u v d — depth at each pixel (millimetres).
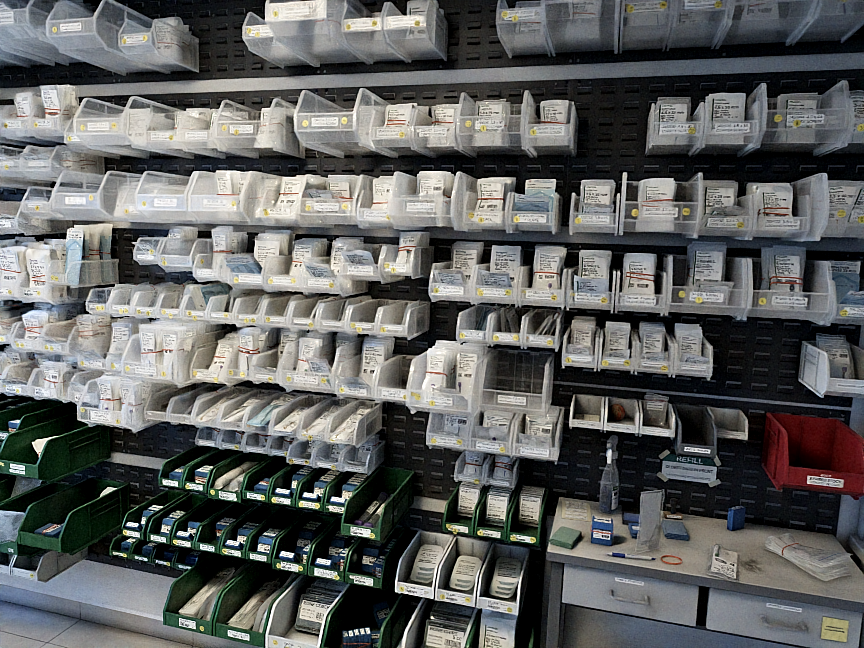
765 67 1942
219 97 2456
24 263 2544
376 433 2427
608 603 1811
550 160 2141
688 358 1828
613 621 2258
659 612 1774
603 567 1789
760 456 2061
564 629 2311
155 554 2623
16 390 2537
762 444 2055
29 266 2498
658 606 1772
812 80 1911
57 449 2512
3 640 2770
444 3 2181
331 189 2234
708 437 1942
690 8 1729
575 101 2099
